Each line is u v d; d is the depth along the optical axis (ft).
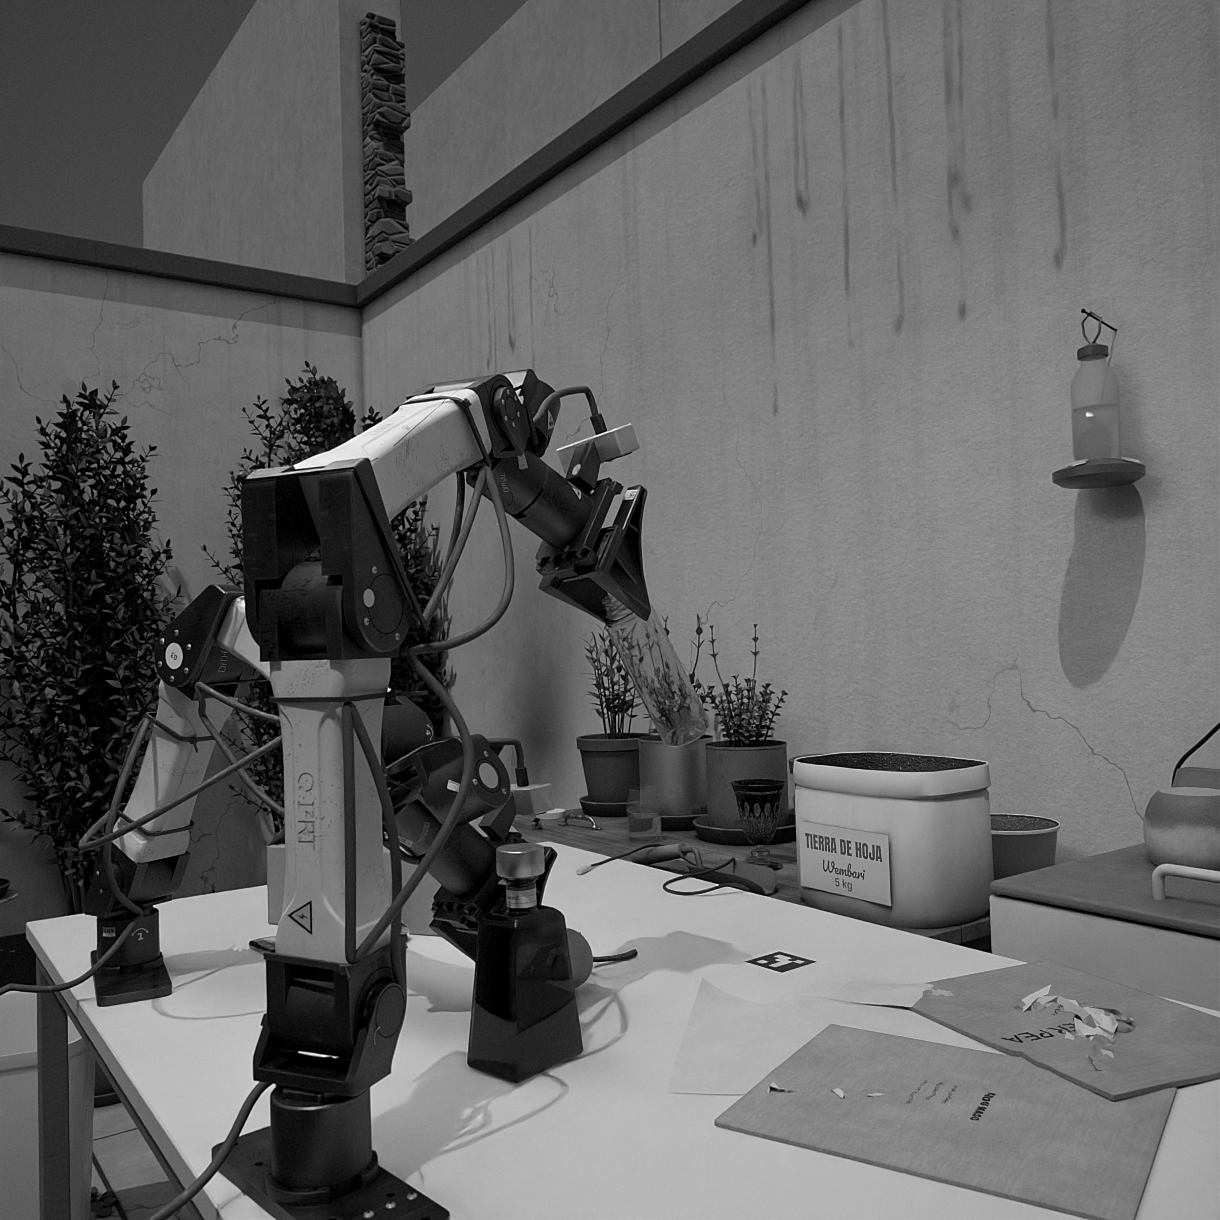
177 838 3.808
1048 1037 2.989
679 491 8.079
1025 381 5.715
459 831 3.210
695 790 7.139
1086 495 5.439
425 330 11.565
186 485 11.735
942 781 4.556
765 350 7.319
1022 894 3.917
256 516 2.331
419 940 4.238
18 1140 5.824
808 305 6.991
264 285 12.230
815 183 6.934
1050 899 3.826
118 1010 3.514
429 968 3.865
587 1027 3.225
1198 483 4.990
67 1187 4.654
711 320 7.770
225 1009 3.490
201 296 11.917
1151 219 5.161
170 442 11.659
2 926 10.548
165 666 3.579
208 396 11.912
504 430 2.920
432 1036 3.191
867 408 6.595
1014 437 5.771
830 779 4.845
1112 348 5.323
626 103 8.424
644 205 8.407
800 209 7.044
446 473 2.710
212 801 11.745
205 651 3.460
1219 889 3.794
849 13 6.692
